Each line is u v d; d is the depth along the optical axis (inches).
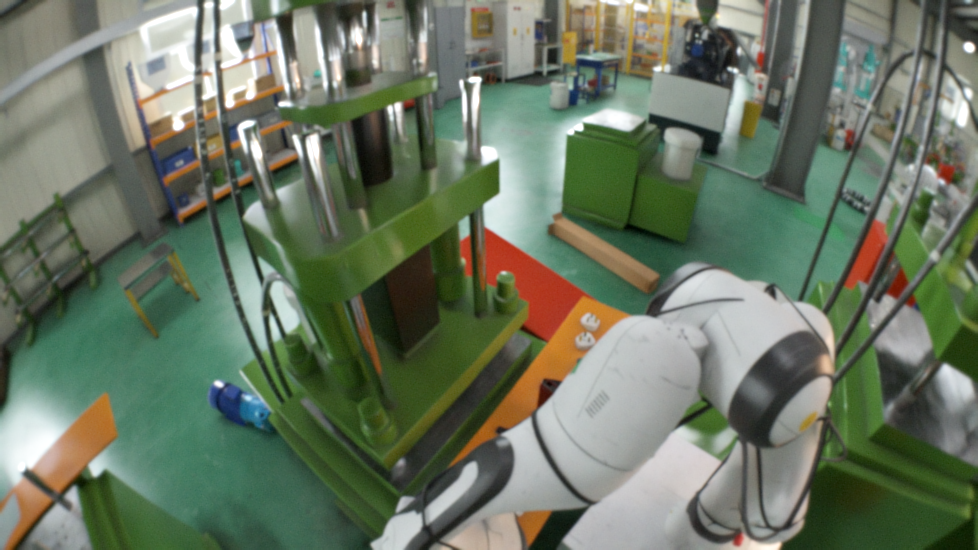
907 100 17.07
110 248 120.33
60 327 82.85
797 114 128.78
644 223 115.31
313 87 190.55
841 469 25.39
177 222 138.79
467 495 12.38
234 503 52.22
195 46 21.66
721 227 122.69
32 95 59.04
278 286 100.93
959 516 13.79
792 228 124.04
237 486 55.00
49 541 14.50
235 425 65.36
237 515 50.52
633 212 115.68
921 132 285.52
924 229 26.95
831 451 27.17
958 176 180.60
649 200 110.10
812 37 104.77
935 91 13.17
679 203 104.48
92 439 27.53
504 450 12.62
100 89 82.06
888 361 29.25
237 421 65.57
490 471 12.22
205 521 48.07
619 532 26.31
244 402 63.38
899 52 329.20
